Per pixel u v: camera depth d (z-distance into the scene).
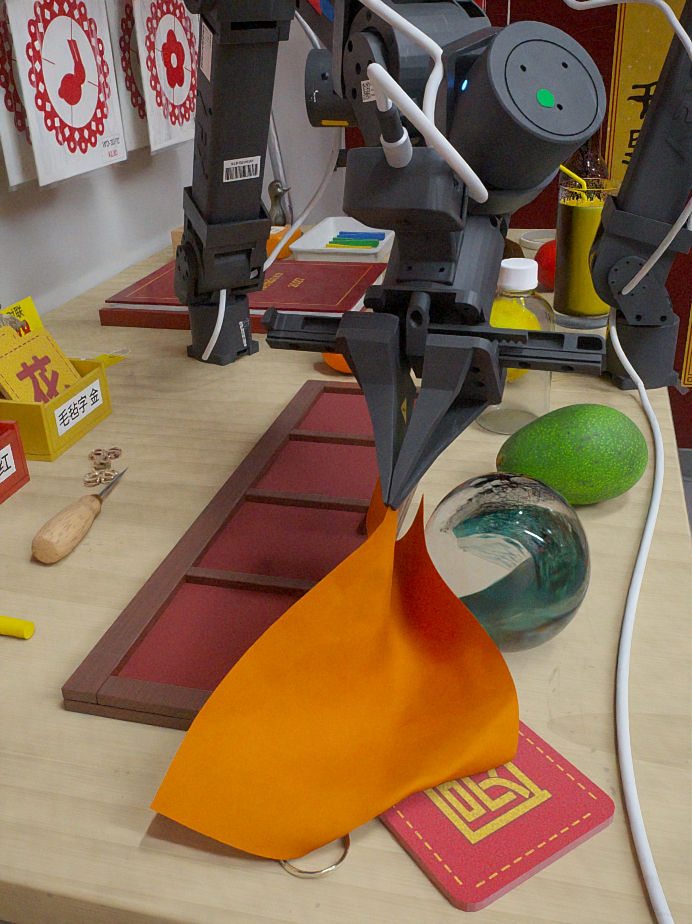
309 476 0.641
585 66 0.404
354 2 0.524
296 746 0.386
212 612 0.497
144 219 1.294
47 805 0.389
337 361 0.827
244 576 0.517
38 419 0.681
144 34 1.089
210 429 0.743
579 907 0.335
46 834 0.375
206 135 0.731
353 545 0.555
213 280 0.827
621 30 2.002
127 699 0.427
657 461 0.649
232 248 0.809
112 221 1.207
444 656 0.445
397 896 0.342
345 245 1.266
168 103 1.164
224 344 0.876
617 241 0.731
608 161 2.129
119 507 0.628
